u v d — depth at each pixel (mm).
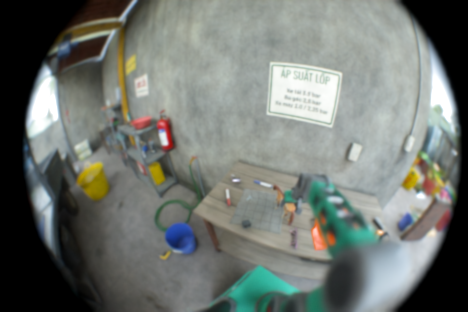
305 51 564
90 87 2076
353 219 164
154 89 1253
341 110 632
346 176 789
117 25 758
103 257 595
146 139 1900
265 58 688
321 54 530
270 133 927
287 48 600
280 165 1013
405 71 236
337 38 425
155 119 1500
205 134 1209
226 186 882
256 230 598
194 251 1080
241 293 315
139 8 675
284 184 905
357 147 643
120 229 1048
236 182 921
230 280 843
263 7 488
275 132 907
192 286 737
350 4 218
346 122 646
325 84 606
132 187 1761
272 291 316
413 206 947
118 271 567
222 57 791
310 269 765
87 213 975
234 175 959
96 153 2691
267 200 777
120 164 2308
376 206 604
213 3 553
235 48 722
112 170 2074
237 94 892
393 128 465
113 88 1946
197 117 1155
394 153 512
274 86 753
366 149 637
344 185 825
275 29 558
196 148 1362
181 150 1513
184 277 804
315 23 433
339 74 534
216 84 919
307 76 634
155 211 1451
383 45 263
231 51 744
